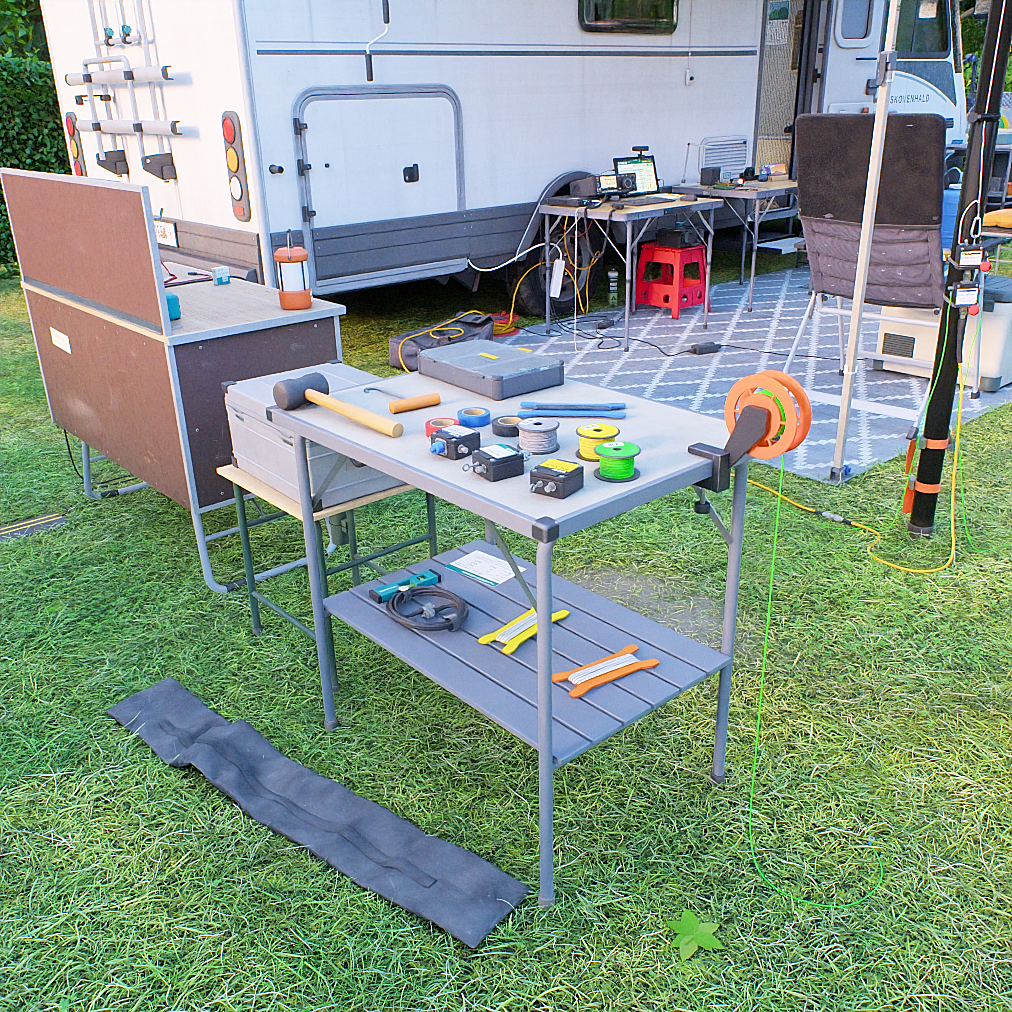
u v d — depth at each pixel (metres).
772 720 2.083
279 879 1.688
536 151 5.227
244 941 1.571
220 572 2.759
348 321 5.793
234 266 4.517
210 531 3.061
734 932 1.566
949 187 7.574
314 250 4.493
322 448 1.999
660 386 4.407
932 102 7.777
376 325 5.670
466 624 1.894
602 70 5.375
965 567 2.655
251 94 4.108
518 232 5.277
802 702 2.143
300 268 2.501
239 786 1.874
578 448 1.569
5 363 5.047
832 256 3.832
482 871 1.661
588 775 1.928
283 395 1.770
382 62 4.476
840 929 1.563
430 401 1.786
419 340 4.911
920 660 2.243
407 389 1.904
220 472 2.278
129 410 2.616
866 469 3.385
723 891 1.646
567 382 1.924
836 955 1.520
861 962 1.507
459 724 2.079
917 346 4.390
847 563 2.709
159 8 4.467
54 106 7.129
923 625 2.430
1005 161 8.317
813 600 2.550
